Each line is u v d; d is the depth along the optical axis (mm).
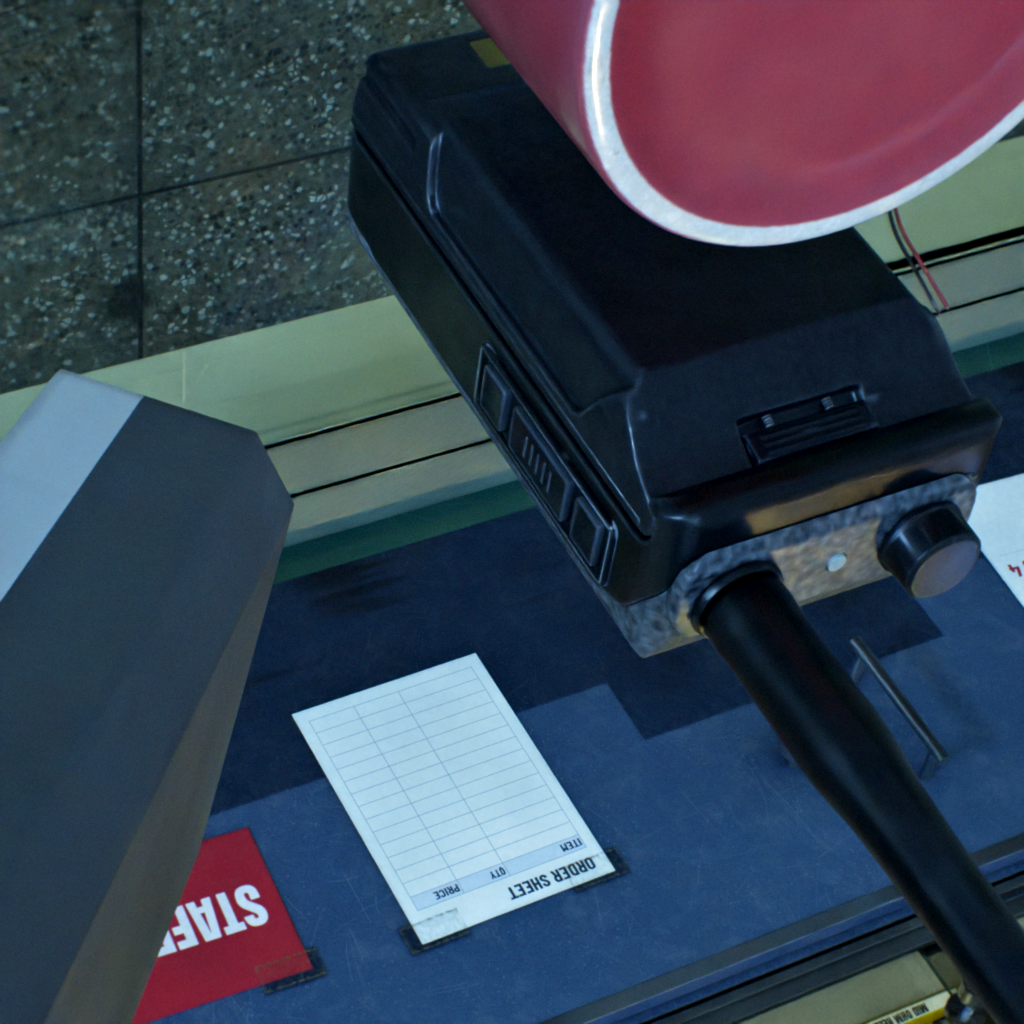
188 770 73
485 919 1581
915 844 298
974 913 291
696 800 1669
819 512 327
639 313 331
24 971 55
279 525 79
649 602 329
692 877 1624
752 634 318
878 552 338
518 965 1561
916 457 329
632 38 258
